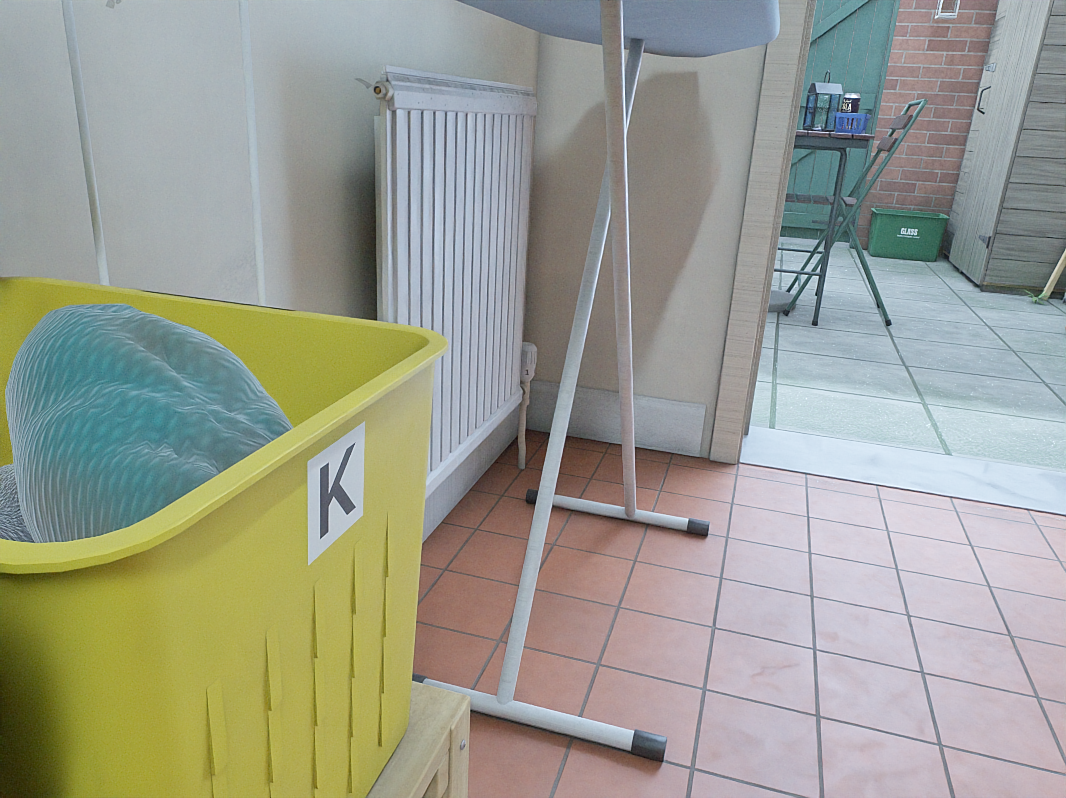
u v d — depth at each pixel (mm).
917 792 952
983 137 4414
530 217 1801
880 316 3390
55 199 611
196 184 756
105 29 632
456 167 1142
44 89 589
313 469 336
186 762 290
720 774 961
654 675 1125
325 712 394
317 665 378
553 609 1261
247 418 380
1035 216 3866
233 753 320
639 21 1004
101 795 269
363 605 415
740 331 1733
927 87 4870
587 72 1671
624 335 1133
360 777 463
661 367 1826
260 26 811
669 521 1518
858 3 4841
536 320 1877
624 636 1205
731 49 1314
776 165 1609
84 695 252
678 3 831
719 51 1363
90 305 396
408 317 1066
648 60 1630
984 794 955
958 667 1180
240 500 291
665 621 1247
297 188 914
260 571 314
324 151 957
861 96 4989
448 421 1257
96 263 657
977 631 1268
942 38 4770
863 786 956
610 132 880
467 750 585
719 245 1705
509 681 1025
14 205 579
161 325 374
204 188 767
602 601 1289
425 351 435
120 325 368
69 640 244
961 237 4563
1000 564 1472
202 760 299
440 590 1293
